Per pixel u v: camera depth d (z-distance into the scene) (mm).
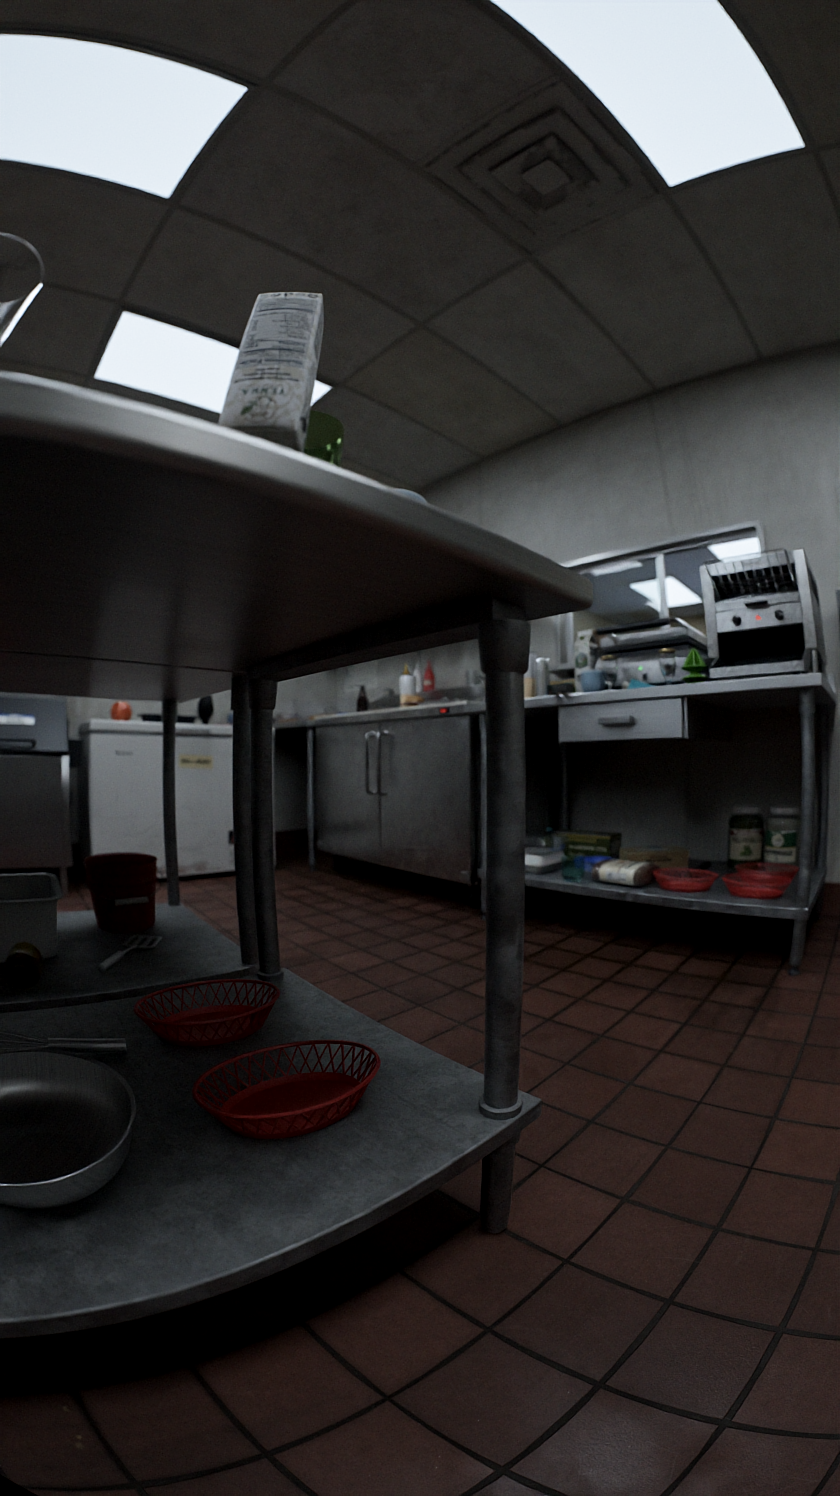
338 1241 333
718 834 2163
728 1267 376
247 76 617
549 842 2407
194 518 338
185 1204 328
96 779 2303
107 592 476
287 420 385
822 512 1835
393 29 519
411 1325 348
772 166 846
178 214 1138
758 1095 772
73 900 2005
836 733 1819
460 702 2299
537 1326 340
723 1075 873
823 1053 852
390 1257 472
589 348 2081
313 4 382
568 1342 307
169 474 273
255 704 959
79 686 1150
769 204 1025
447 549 431
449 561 453
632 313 1803
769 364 1923
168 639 708
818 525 1853
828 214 960
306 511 345
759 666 1440
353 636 730
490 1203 521
